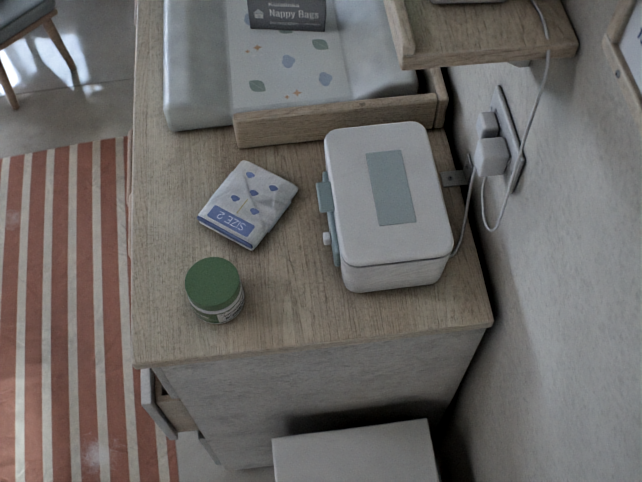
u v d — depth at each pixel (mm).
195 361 1002
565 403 801
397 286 1023
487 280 1081
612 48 560
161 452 1789
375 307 1025
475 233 1120
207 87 1160
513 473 1041
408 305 1026
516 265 932
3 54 2479
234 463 1587
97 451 1789
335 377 1157
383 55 1171
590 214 682
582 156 684
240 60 1217
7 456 1779
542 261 832
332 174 1009
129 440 1804
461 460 1403
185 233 1087
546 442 879
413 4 675
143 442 1802
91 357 1915
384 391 1256
